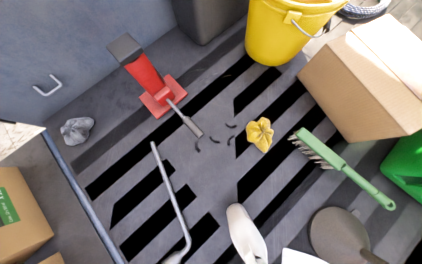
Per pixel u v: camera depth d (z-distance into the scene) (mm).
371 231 389
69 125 473
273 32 395
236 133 475
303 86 508
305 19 337
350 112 399
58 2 344
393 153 418
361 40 374
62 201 458
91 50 464
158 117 490
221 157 457
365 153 441
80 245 424
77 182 482
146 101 505
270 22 375
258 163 447
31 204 444
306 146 419
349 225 358
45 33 367
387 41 367
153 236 409
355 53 364
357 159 437
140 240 408
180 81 536
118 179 454
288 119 480
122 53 285
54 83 460
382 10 578
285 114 484
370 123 366
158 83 407
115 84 550
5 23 315
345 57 362
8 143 1402
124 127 499
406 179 407
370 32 376
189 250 396
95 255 415
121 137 490
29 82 416
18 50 356
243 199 423
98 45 467
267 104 497
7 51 345
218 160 455
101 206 436
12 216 392
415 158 361
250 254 199
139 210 428
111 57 524
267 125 437
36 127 1433
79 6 373
